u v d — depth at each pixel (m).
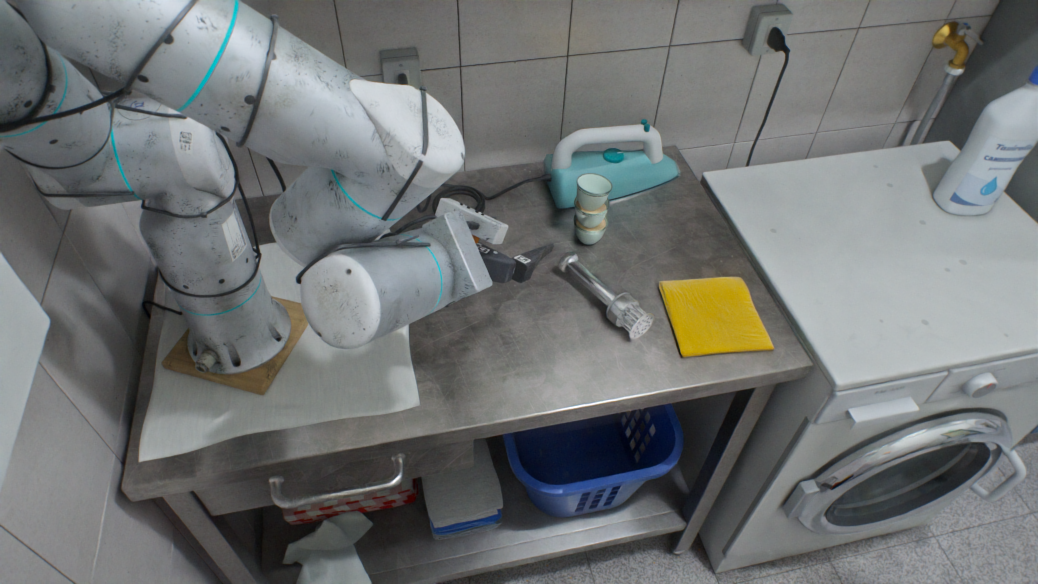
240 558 1.250
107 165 0.779
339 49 1.182
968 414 1.276
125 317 1.114
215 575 1.360
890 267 1.269
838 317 1.186
